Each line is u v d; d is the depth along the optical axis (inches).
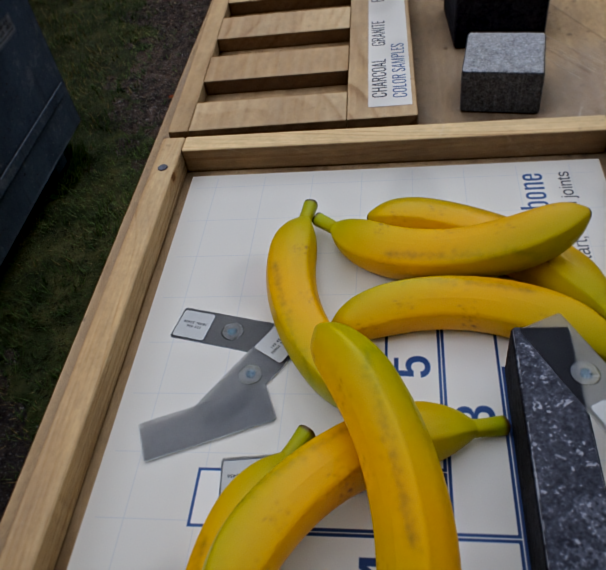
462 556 12.15
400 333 15.47
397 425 11.01
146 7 110.69
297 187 19.96
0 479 53.23
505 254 14.60
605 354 13.87
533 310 14.28
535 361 12.95
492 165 19.54
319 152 20.13
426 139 19.46
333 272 17.39
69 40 105.73
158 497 13.68
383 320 14.98
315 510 11.26
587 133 18.83
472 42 22.31
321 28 25.62
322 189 19.75
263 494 11.11
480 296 14.65
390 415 11.11
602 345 13.86
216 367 15.76
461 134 19.33
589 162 19.10
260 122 21.75
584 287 14.60
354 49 24.22
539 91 21.10
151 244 18.06
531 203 18.24
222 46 26.32
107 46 102.61
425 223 16.74
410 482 10.55
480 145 19.44
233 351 16.02
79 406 14.44
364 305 15.17
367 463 11.14
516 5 23.85
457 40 24.87
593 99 21.94
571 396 12.34
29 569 12.12
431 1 28.04
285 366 15.53
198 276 17.91
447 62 24.61
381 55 23.66
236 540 10.44
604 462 13.02
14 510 14.42
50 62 75.79
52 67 76.20
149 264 17.90
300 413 14.62
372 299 15.17
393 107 21.39
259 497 11.06
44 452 13.75
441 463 13.42
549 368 12.81
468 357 15.07
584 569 10.29
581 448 11.63
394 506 10.56
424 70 24.43
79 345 17.41
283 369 15.48
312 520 11.27
